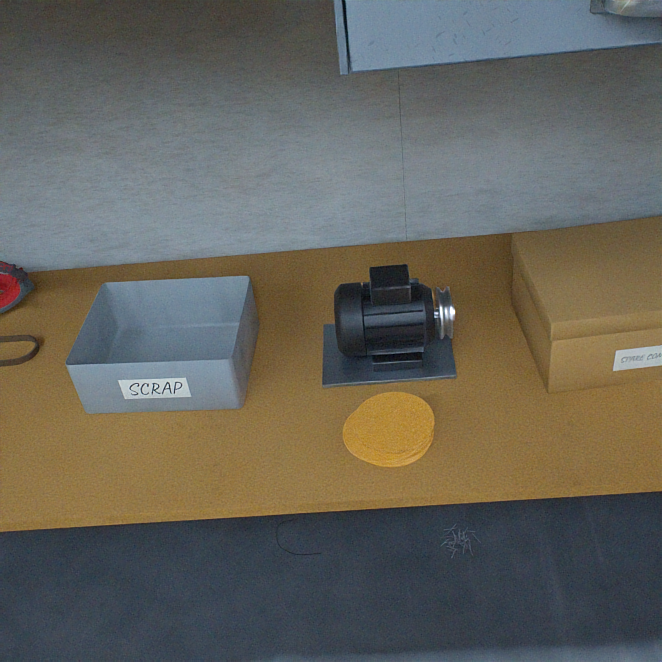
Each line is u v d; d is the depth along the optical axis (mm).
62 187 1357
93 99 1258
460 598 1030
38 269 1464
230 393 1034
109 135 1296
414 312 1030
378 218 1395
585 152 1315
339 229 1410
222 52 1210
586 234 1078
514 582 1040
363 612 1028
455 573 1059
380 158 1322
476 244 1297
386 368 1070
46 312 1268
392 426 969
